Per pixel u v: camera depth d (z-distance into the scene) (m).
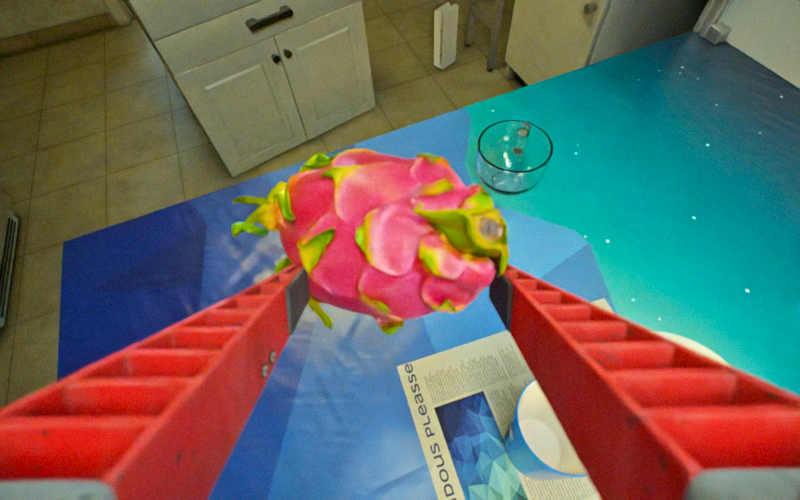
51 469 0.067
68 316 0.595
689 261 0.582
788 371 0.496
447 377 0.516
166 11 1.271
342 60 1.748
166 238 0.660
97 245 0.661
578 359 0.086
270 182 0.711
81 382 0.077
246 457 0.481
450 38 2.066
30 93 2.281
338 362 0.535
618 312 0.548
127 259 0.643
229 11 1.372
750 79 0.778
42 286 1.597
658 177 0.666
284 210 0.169
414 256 0.137
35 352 1.451
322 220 0.153
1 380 1.403
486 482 0.453
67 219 1.772
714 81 0.781
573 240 0.612
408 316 0.157
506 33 2.313
